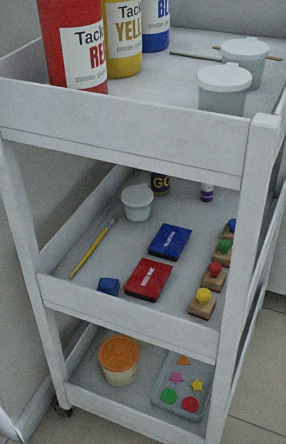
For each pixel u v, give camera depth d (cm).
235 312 55.6
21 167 72.5
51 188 82.5
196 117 42.0
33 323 88.3
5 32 61.7
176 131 43.8
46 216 83.2
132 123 45.3
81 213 82.2
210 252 80.4
